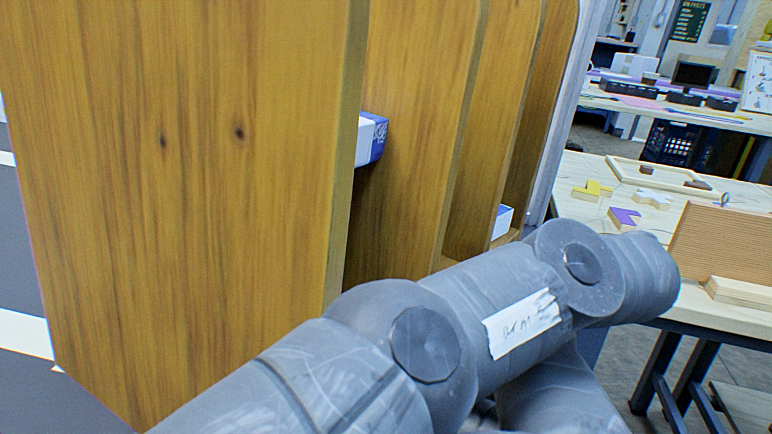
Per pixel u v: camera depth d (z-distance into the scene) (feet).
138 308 0.849
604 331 2.316
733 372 5.803
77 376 1.097
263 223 0.609
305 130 0.528
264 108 0.551
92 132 0.759
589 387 0.300
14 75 0.839
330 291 0.598
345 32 0.466
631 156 14.973
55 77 0.769
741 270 2.191
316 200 0.550
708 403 4.424
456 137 0.786
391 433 0.193
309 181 0.547
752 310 2.133
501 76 1.034
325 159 0.525
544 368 0.322
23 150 0.905
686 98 8.167
